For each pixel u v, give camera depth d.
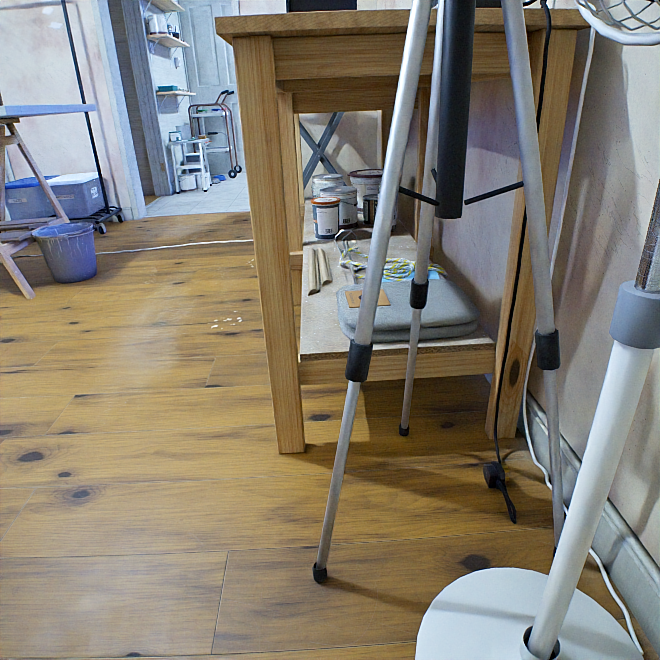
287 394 0.999
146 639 0.691
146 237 2.975
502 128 1.144
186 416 1.216
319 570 0.761
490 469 0.938
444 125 0.579
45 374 1.439
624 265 0.713
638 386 0.392
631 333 0.370
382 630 0.695
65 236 2.104
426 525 0.872
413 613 0.717
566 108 0.770
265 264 0.869
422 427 1.137
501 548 0.816
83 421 1.209
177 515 0.915
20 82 3.034
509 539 0.832
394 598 0.742
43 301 2.021
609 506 0.765
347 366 0.646
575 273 0.858
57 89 3.069
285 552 0.830
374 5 2.949
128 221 3.452
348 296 1.128
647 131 0.637
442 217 0.628
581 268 0.836
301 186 2.546
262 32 0.682
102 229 3.085
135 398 1.300
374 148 3.351
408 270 1.441
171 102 4.603
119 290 2.102
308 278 1.400
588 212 0.802
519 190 0.846
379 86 1.490
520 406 1.096
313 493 0.958
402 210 2.541
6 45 2.928
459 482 0.967
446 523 0.873
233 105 5.364
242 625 0.710
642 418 0.688
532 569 0.774
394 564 0.799
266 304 0.904
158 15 3.835
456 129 0.575
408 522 0.880
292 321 0.923
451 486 0.958
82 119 3.163
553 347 0.636
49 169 3.297
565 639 0.630
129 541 0.860
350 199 1.887
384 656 0.659
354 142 3.326
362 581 0.772
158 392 1.324
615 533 0.735
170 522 0.900
